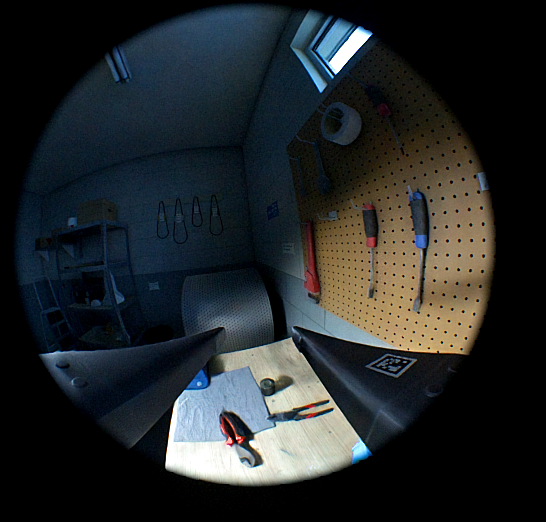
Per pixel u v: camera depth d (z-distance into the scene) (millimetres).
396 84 110
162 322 1462
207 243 1608
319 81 358
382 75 124
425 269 174
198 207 1537
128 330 1248
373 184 280
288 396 333
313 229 567
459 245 102
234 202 1679
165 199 1483
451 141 71
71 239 1084
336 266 457
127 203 1380
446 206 121
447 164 97
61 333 930
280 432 201
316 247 561
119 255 1354
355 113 232
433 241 156
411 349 172
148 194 1446
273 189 964
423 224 159
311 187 536
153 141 1223
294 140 573
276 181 898
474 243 72
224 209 1653
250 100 965
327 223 481
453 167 87
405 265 222
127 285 1371
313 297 563
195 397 335
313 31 220
